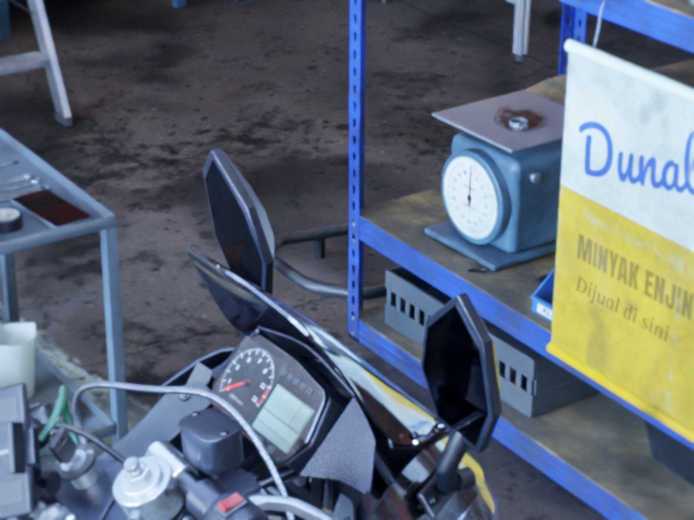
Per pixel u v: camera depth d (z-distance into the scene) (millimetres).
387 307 3821
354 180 3733
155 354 3835
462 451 1709
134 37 5830
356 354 3838
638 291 2989
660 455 3309
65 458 1708
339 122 5124
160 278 4178
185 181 4717
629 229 2970
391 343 3767
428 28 5932
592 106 2976
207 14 6063
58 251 4312
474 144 3533
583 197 3055
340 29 5919
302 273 4206
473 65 5589
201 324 3964
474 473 1748
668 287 2921
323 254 4277
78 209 2984
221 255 4296
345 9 6123
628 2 2872
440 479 1725
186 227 4445
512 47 5753
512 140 3425
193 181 4717
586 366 3155
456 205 3580
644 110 2867
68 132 5041
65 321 3975
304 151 4917
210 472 1641
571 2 2994
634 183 2931
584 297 3120
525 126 3473
